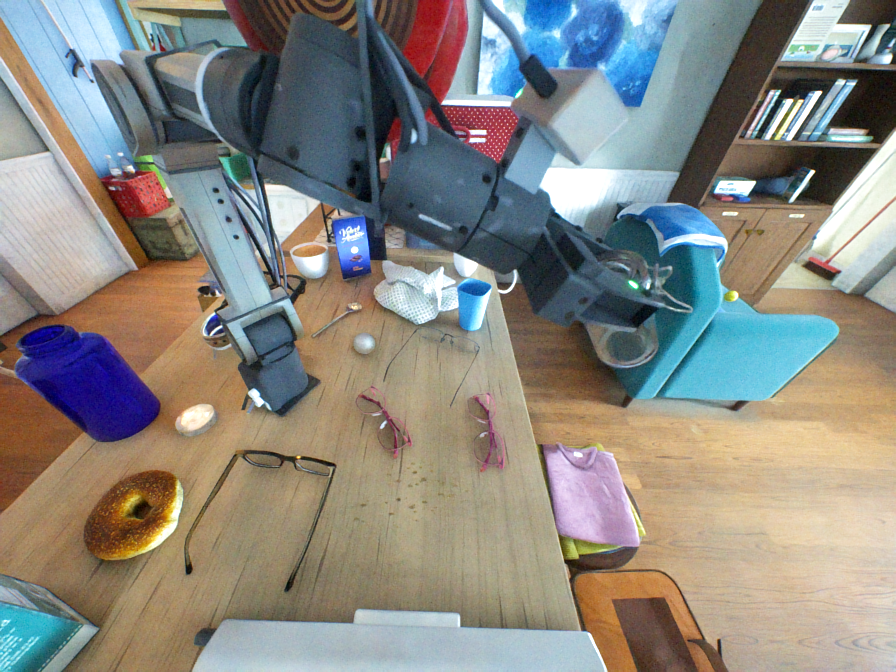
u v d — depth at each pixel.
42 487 0.424
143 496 0.399
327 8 0.360
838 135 1.721
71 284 2.249
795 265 3.044
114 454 0.462
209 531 0.389
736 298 1.653
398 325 0.712
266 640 0.274
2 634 0.249
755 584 1.102
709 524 1.248
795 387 1.822
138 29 1.463
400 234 1.105
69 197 2.219
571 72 0.140
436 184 0.163
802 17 1.406
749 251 2.093
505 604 0.342
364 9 0.125
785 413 1.677
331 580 0.354
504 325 0.722
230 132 0.187
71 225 2.237
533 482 0.445
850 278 2.639
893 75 1.669
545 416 1.624
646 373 1.459
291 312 0.481
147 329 2.077
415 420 0.519
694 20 1.645
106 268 2.482
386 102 0.157
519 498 0.428
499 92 1.826
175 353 0.626
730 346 1.328
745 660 0.957
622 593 0.510
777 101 1.657
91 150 2.398
